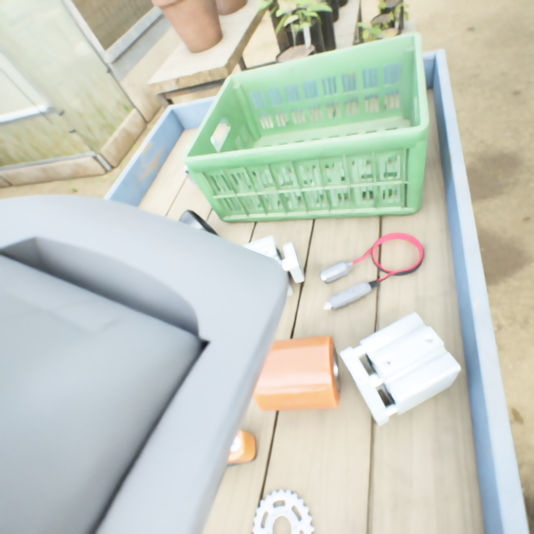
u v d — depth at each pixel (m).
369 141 0.429
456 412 0.360
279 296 0.079
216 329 0.062
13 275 0.054
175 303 0.071
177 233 0.097
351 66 0.618
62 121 2.277
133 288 0.075
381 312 0.455
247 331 0.064
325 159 0.477
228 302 0.071
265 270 0.092
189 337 0.059
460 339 0.404
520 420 0.932
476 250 0.387
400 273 0.471
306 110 0.714
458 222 0.427
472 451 0.337
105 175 2.599
